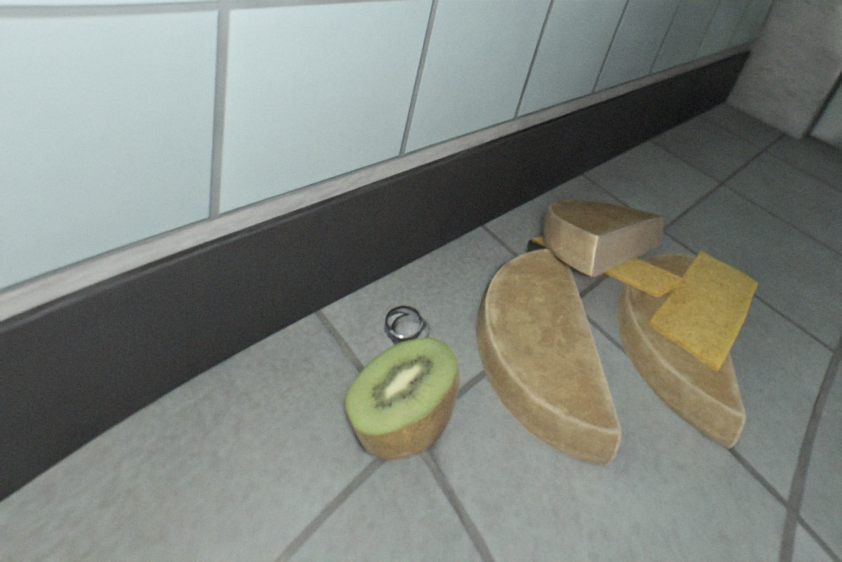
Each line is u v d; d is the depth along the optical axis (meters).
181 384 0.292
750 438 0.350
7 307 0.220
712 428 0.334
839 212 0.634
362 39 0.268
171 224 0.241
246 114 0.241
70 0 0.177
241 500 0.261
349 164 0.304
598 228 0.390
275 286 0.306
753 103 0.831
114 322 0.245
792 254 0.535
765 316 0.448
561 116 0.473
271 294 0.307
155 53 0.202
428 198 0.376
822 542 0.320
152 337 0.263
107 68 0.193
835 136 0.775
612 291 0.428
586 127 0.514
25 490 0.262
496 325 0.339
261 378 0.303
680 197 0.575
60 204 0.206
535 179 0.488
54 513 0.257
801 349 0.427
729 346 0.366
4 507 0.259
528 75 0.397
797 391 0.392
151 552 0.249
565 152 0.507
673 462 0.322
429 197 0.376
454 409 0.314
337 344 0.331
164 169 0.226
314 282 0.330
